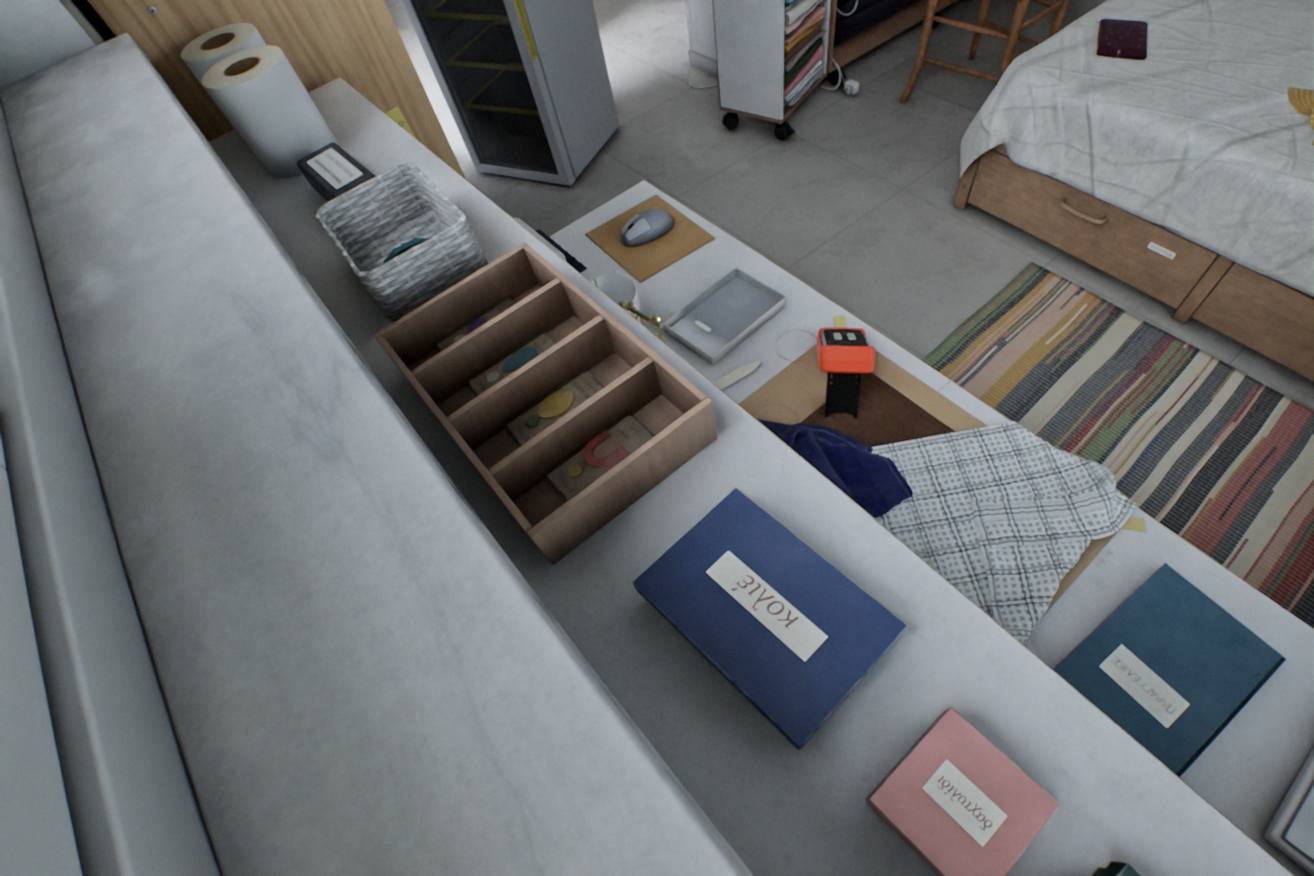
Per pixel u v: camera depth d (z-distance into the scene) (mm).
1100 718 312
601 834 169
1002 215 2062
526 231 575
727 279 1059
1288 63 1627
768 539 353
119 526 245
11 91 510
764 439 425
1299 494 1491
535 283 525
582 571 391
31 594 198
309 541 230
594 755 180
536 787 177
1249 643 663
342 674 201
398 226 591
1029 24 2132
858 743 321
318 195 655
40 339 297
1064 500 783
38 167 425
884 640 316
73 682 179
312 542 230
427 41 2159
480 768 181
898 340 1898
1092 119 1662
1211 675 652
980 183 2051
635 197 1228
